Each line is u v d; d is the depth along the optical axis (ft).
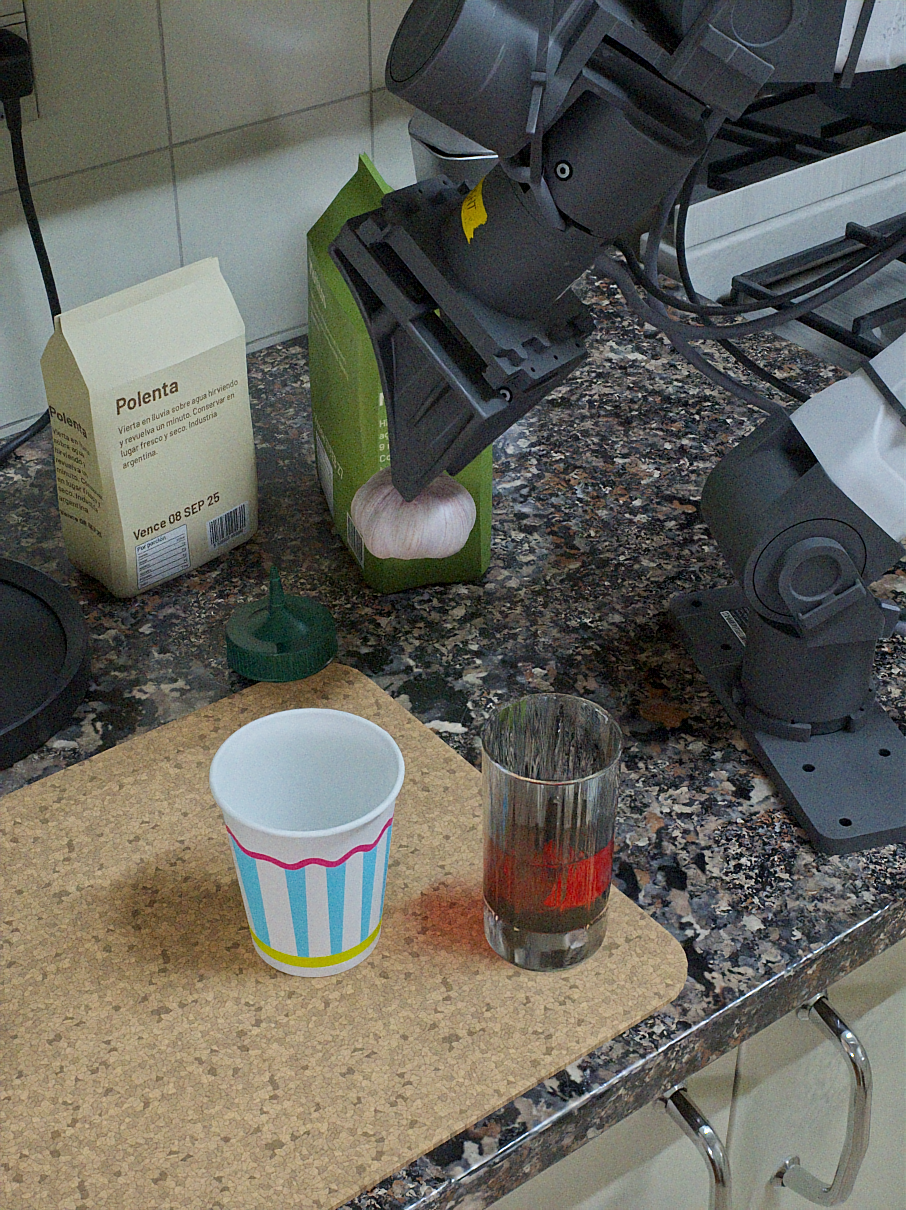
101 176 3.796
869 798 2.959
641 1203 3.028
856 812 2.933
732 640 3.287
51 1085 2.537
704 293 4.586
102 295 3.930
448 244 2.621
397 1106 2.508
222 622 3.387
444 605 3.428
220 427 3.398
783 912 2.808
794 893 2.840
